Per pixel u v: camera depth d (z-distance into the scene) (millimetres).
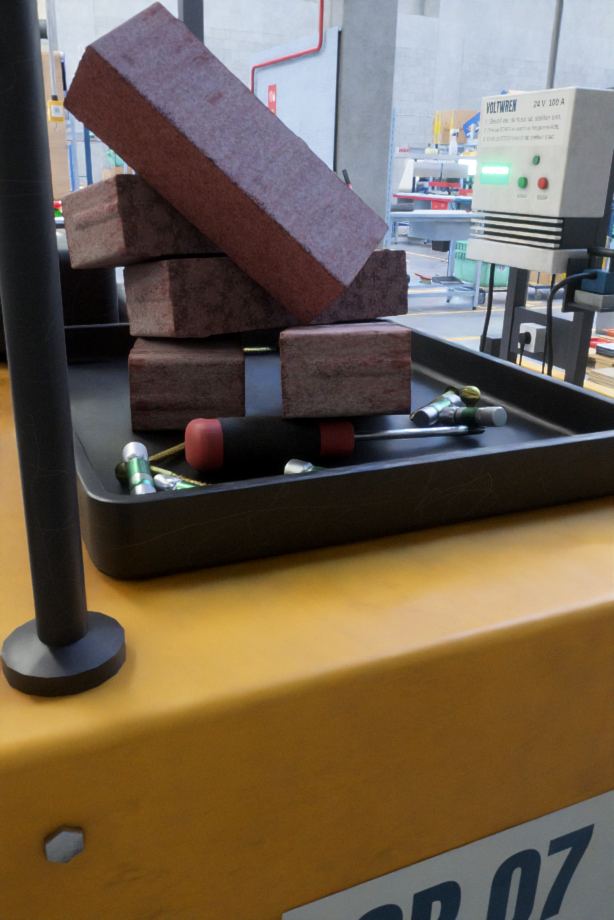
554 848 380
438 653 306
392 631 312
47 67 8026
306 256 472
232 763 279
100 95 454
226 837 290
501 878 370
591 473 434
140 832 272
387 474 376
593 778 375
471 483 400
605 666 350
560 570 365
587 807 380
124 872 275
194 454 430
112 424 526
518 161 2068
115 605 325
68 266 701
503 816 355
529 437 525
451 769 330
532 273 8416
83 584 277
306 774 296
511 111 2069
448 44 20009
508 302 2405
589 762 369
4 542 376
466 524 410
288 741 286
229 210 473
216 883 295
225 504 346
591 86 22159
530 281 8458
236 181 458
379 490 378
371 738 304
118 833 268
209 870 292
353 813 314
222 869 294
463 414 520
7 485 442
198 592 337
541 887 387
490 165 2174
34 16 214
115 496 332
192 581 346
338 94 5801
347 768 304
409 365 438
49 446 251
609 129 1933
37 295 234
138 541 334
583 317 2125
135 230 486
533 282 8385
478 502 407
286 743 286
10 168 221
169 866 283
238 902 304
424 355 689
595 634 339
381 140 6029
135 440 496
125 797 265
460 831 346
